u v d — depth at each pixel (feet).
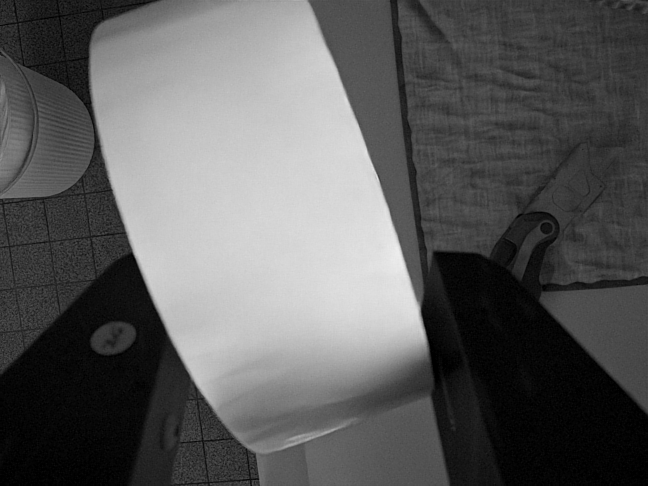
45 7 4.218
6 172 3.349
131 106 0.309
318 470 1.228
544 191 1.087
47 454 0.261
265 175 0.294
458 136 1.148
